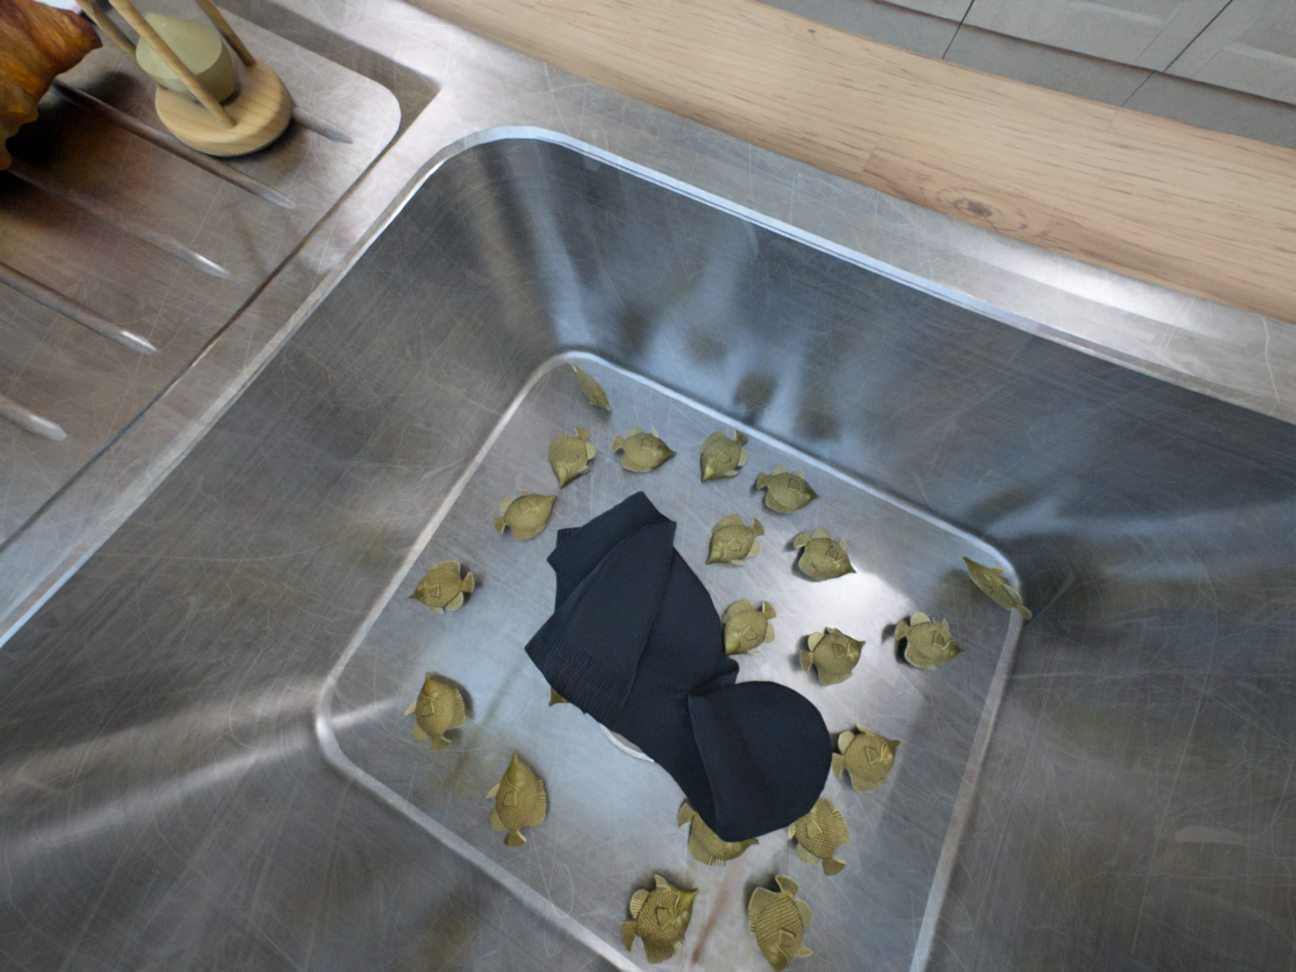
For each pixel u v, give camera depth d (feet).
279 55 0.814
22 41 0.714
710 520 1.129
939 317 0.671
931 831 0.944
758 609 1.070
